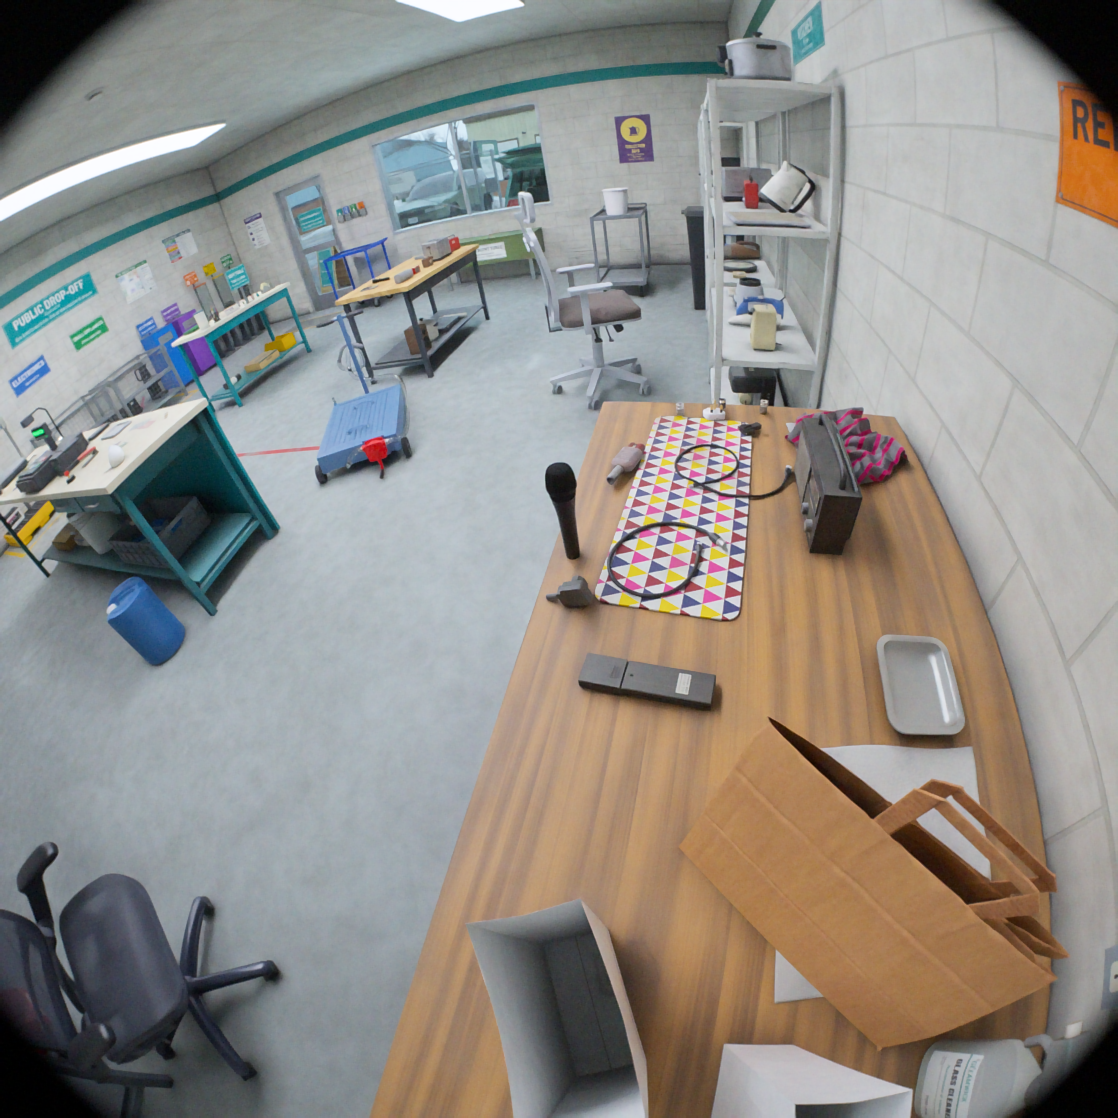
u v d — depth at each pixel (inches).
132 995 25.26
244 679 75.34
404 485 108.24
